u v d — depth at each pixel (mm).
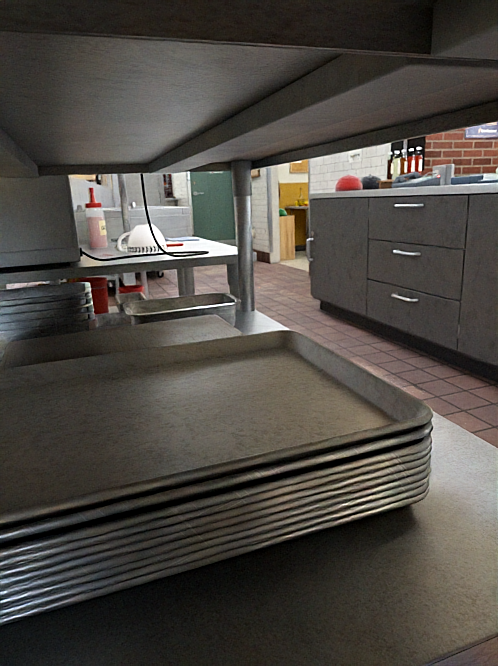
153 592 374
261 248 6827
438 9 237
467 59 267
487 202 2061
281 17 223
